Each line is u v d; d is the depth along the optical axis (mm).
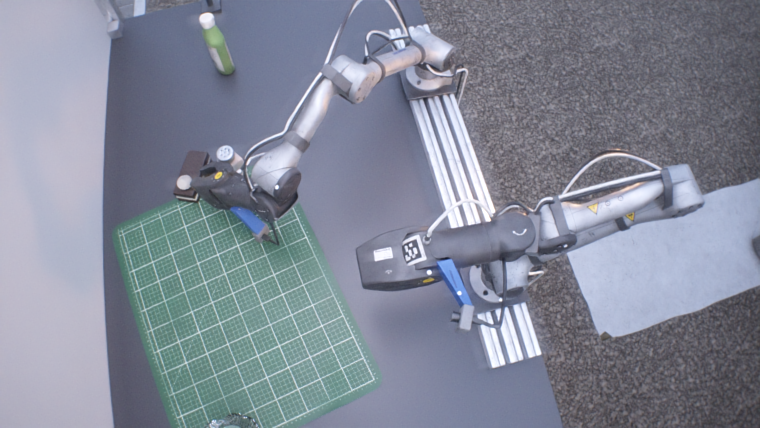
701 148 2124
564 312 1809
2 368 624
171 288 1040
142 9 2379
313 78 1271
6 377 628
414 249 718
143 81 1261
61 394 766
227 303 1031
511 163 2055
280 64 1288
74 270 920
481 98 2183
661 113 2193
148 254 1068
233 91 1250
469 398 970
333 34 1334
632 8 2473
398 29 1307
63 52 1009
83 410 823
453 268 701
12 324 677
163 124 1207
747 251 1926
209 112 1223
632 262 1896
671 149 2114
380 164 1175
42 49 910
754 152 2132
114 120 1210
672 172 704
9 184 741
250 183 882
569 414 1660
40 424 679
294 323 1019
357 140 1199
